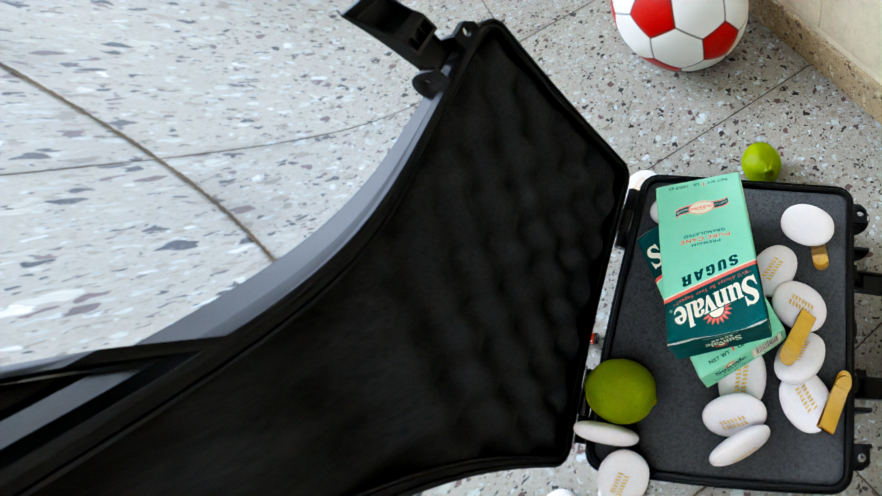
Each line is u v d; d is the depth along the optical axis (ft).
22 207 2.205
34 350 1.974
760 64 2.789
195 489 0.835
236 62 2.599
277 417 0.868
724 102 2.639
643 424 1.524
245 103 2.479
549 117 1.498
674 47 2.304
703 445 1.505
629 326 1.680
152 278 2.068
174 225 2.168
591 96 2.615
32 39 2.565
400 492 0.991
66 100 2.431
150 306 2.020
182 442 0.829
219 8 2.761
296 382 0.888
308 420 0.881
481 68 1.208
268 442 0.857
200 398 0.812
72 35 2.593
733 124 2.568
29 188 2.241
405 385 0.973
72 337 1.985
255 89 2.525
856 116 2.636
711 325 1.374
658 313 1.708
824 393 1.553
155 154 2.323
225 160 2.319
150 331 1.979
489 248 1.264
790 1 2.621
